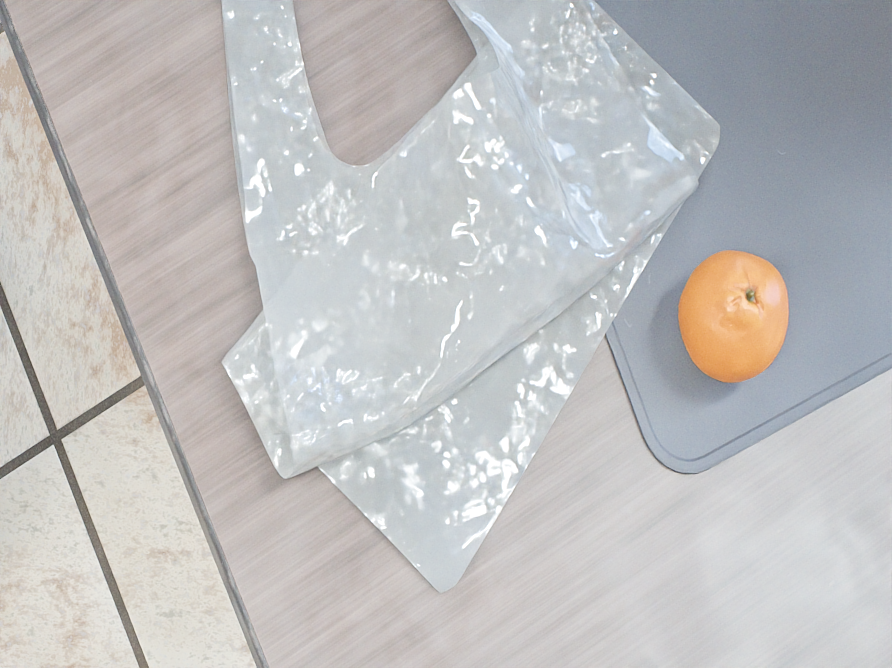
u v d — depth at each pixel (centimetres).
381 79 102.5
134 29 102.9
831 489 98.5
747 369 96.1
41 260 179.1
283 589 97.2
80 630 172.5
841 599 97.4
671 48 102.8
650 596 97.4
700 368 97.7
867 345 99.8
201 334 99.7
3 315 178.1
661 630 97.0
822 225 101.0
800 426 99.1
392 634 96.8
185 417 98.9
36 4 103.1
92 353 177.4
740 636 97.0
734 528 98.1
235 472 98.3
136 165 101.4
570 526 98.0
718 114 102.1
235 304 100.0
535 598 97.3
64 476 175.1
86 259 179.1
